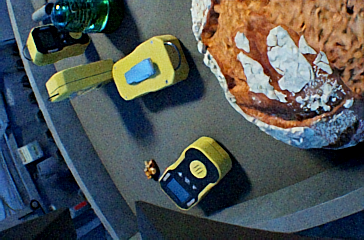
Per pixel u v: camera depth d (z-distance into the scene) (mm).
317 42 131
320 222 214
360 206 183
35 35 365
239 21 163
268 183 321
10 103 1203
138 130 442
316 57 133
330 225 994
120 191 554
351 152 241
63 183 1228
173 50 319
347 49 123
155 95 391
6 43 1262
